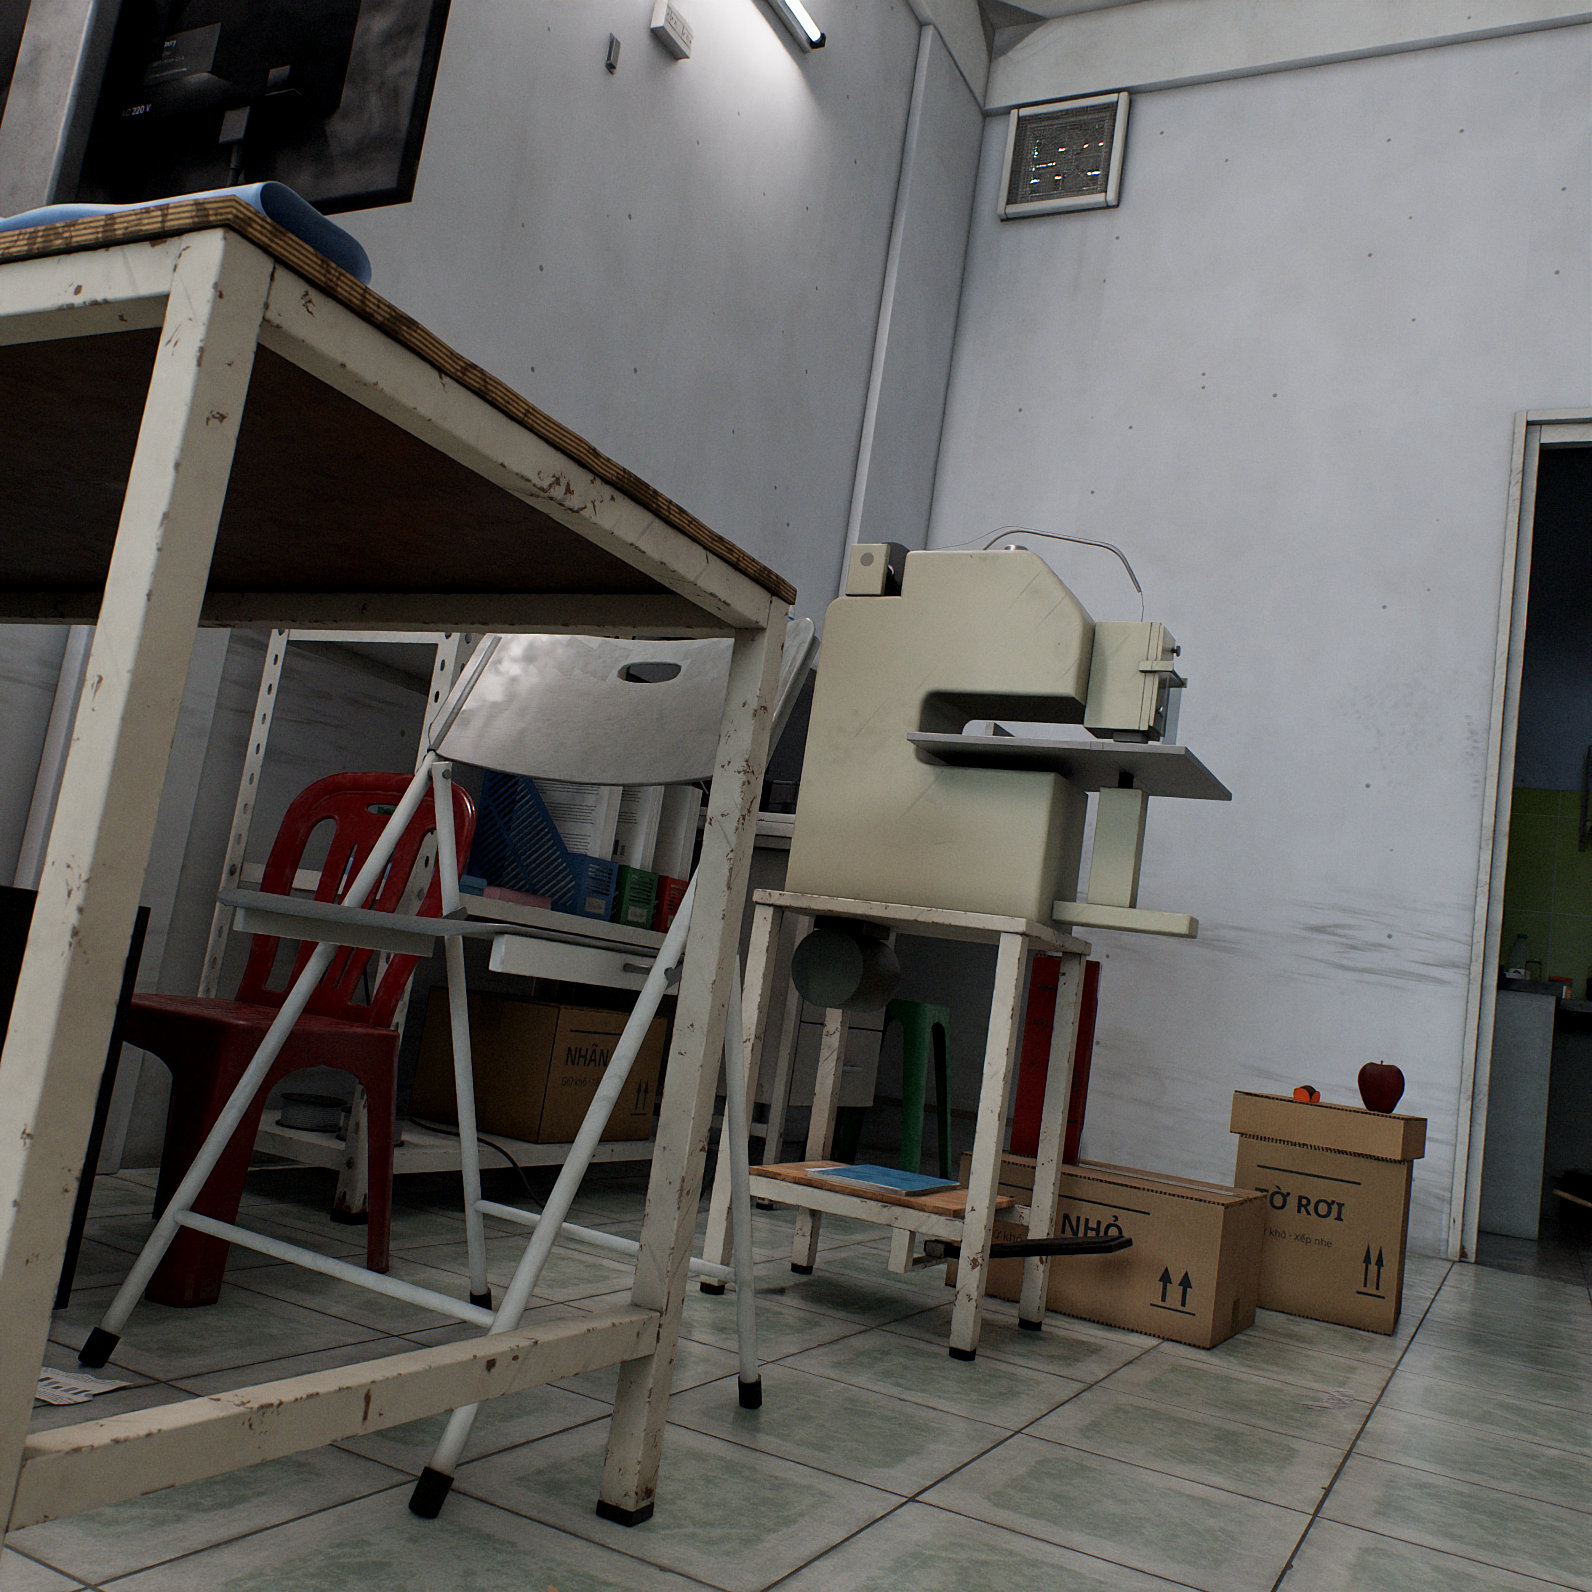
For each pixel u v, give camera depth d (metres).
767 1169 2.031
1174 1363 1.999
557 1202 1.185
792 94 3.921
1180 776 1.991
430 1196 2.446
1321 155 4.471
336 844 2.053
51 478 1.199
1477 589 4.029
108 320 0.769
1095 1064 4.247
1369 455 4.231
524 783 2.761
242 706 2.429
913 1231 1.907
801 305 4.042
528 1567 1.016
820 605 4.263
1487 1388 2.148
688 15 3.459
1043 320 4.788
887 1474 1.337
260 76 1.063
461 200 2.814
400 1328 1.589
